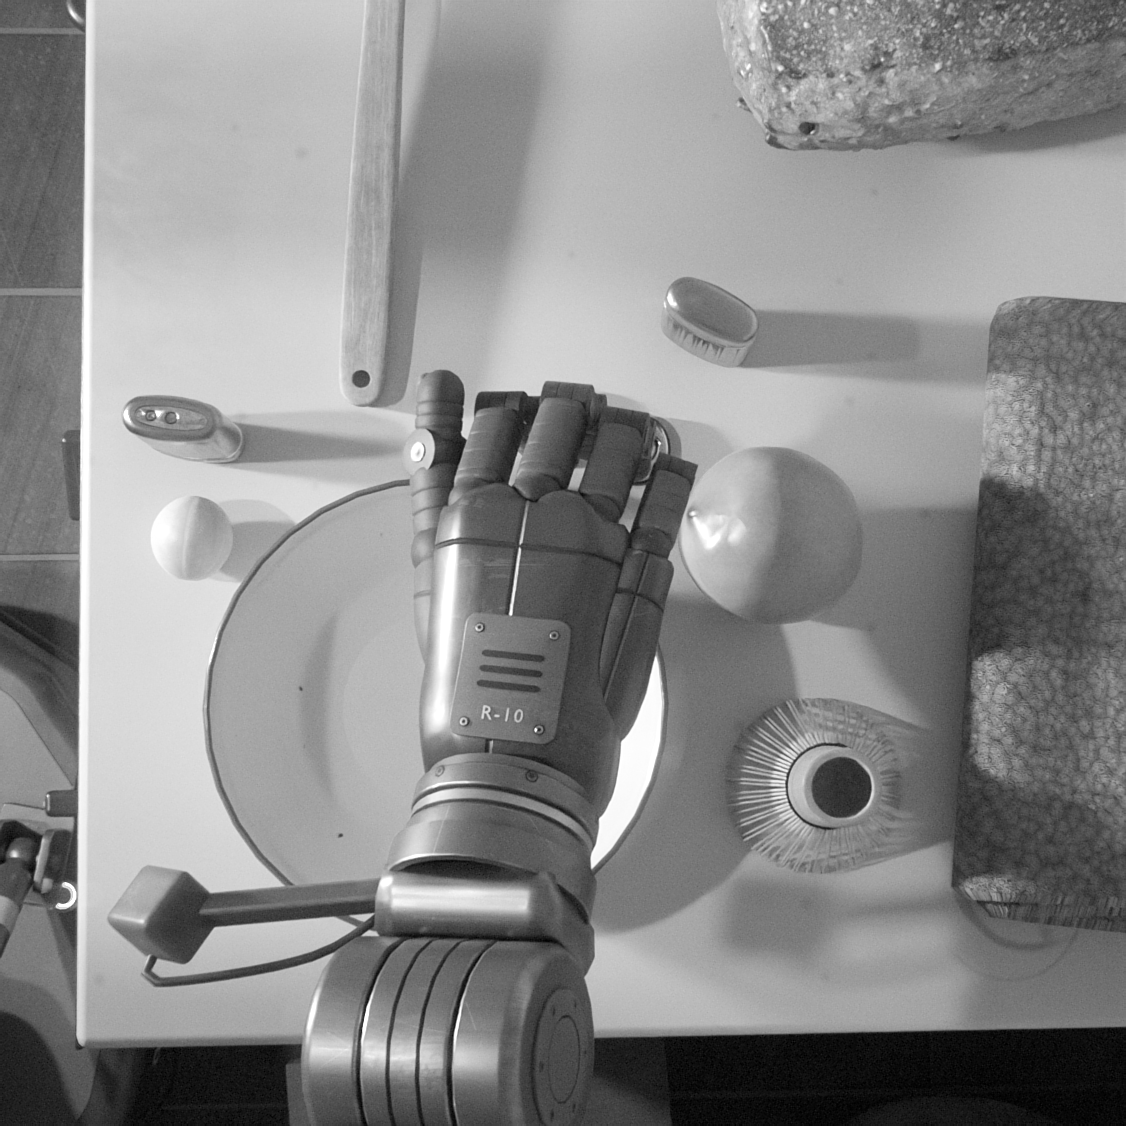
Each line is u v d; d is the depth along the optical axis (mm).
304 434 937
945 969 928
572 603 752
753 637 937
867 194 958
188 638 927
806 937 926
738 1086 1757
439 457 797
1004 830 893
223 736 883
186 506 905
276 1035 914
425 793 738
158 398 874
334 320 942
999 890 893
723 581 883
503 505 763
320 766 913
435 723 750
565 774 742
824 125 912
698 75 959
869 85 892
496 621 751
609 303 948
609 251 950
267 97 950
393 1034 681
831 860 930
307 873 881
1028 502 908
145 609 927
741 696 935
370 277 934
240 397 938
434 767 747
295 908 736
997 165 961
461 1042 673
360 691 922
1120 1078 1770
